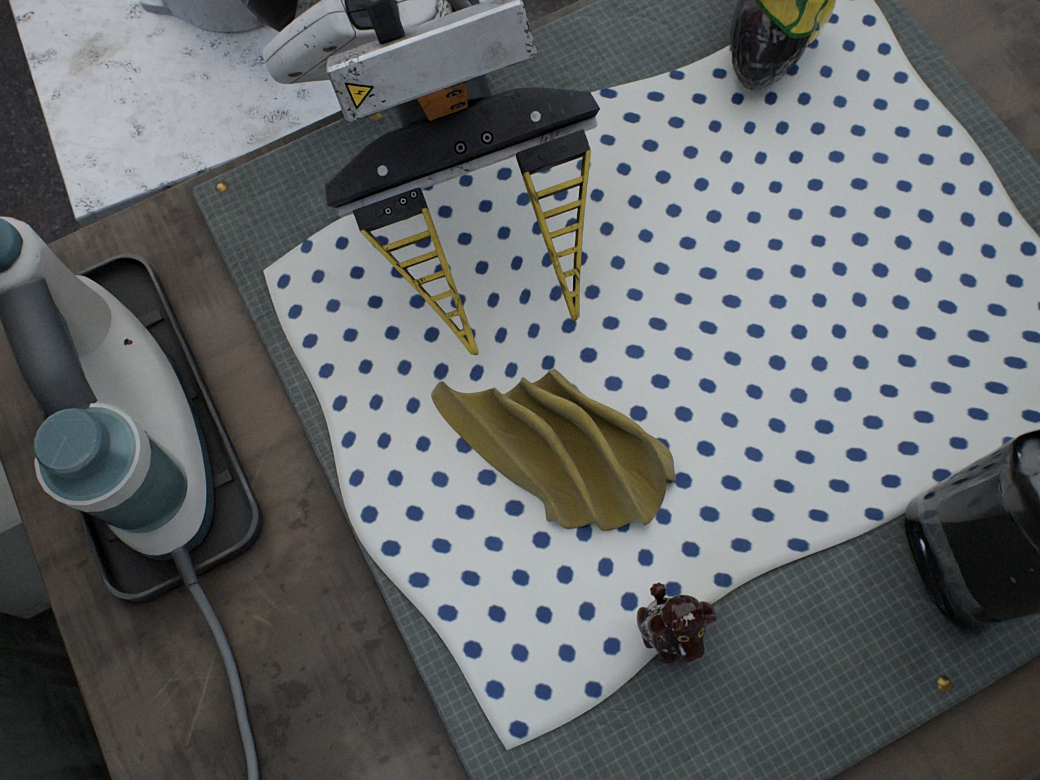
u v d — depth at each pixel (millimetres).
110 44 893
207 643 568
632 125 660
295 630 568
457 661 544
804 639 541
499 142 543
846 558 555
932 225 624
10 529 726
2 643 890
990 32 688
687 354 602
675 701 533
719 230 630
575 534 566
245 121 856
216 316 641
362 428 595
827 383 591
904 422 579
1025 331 596
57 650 992
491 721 533
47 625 995
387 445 590
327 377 608
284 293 629
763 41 629
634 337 607
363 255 636
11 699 853
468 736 532
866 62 668
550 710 533
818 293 611
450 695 540
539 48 688
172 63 882
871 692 529
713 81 669
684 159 650
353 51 445
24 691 884
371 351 613
